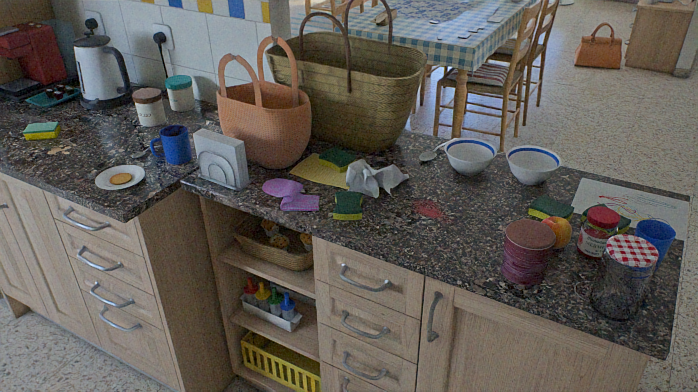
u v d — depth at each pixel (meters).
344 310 1.453
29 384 2.082
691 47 4.353
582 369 1.154
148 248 1.512
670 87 4.316
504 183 1.477
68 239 1.726
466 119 3.908
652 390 2.018
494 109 4.039
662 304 1.097
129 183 1.515
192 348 1.809
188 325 1.757
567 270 1.184
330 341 1.557
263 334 1.782
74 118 1.878
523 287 1.143
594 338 1.096
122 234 1.550
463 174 1.513
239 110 1.470
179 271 1.649
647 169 3.302
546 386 1.224
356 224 1.333
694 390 2.017
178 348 1.745
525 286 1.145
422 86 4.018
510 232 1.127
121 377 2.100
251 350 1.899
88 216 1.586
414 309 1.318
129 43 2.046
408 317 1.343
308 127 1.519
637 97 4.170
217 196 1.463
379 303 1.372
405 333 1.377
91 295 1.844
